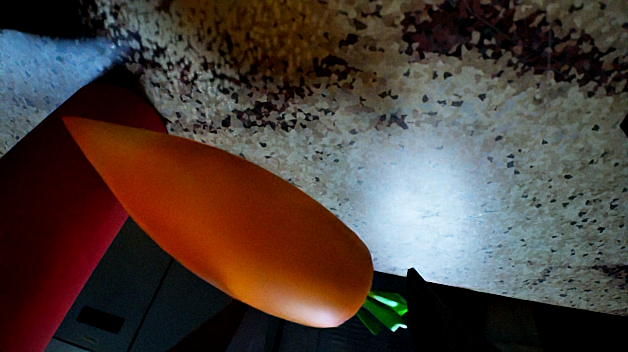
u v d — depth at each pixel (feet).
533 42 0.344
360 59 0.400
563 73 0.357
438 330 0.316
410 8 0.350
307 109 0.462
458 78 0.391
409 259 0.642
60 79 0.509
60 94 0.531
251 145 0.526
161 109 0.512
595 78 0.351
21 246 0.314
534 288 0.633
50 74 0.506
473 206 0.520
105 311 3.799
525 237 0.543
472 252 0.594
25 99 0.555
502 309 4.526
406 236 0.598
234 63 0.436
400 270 0.672
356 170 0.518
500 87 0.386
